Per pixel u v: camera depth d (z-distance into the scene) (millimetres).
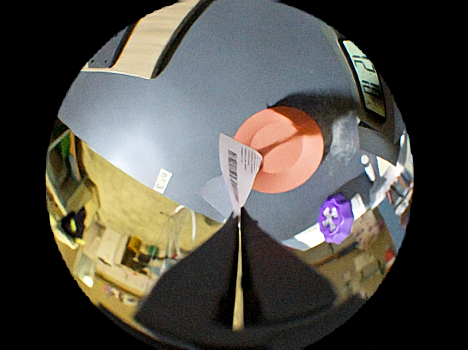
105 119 136
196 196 236
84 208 1174
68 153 791
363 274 682
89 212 1453
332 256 1049
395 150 66
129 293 1813
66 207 868
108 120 139
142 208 1757
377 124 80
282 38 79
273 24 67
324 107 129
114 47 52
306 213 266
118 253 2023
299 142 162
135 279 2231
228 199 134
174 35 73
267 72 113
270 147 170
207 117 151
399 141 53
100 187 1531
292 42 81
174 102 137
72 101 88
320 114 136
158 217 1866
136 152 179
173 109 142
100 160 1200
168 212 1757
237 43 91
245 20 67
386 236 580
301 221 287
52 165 597
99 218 2330
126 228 2340
